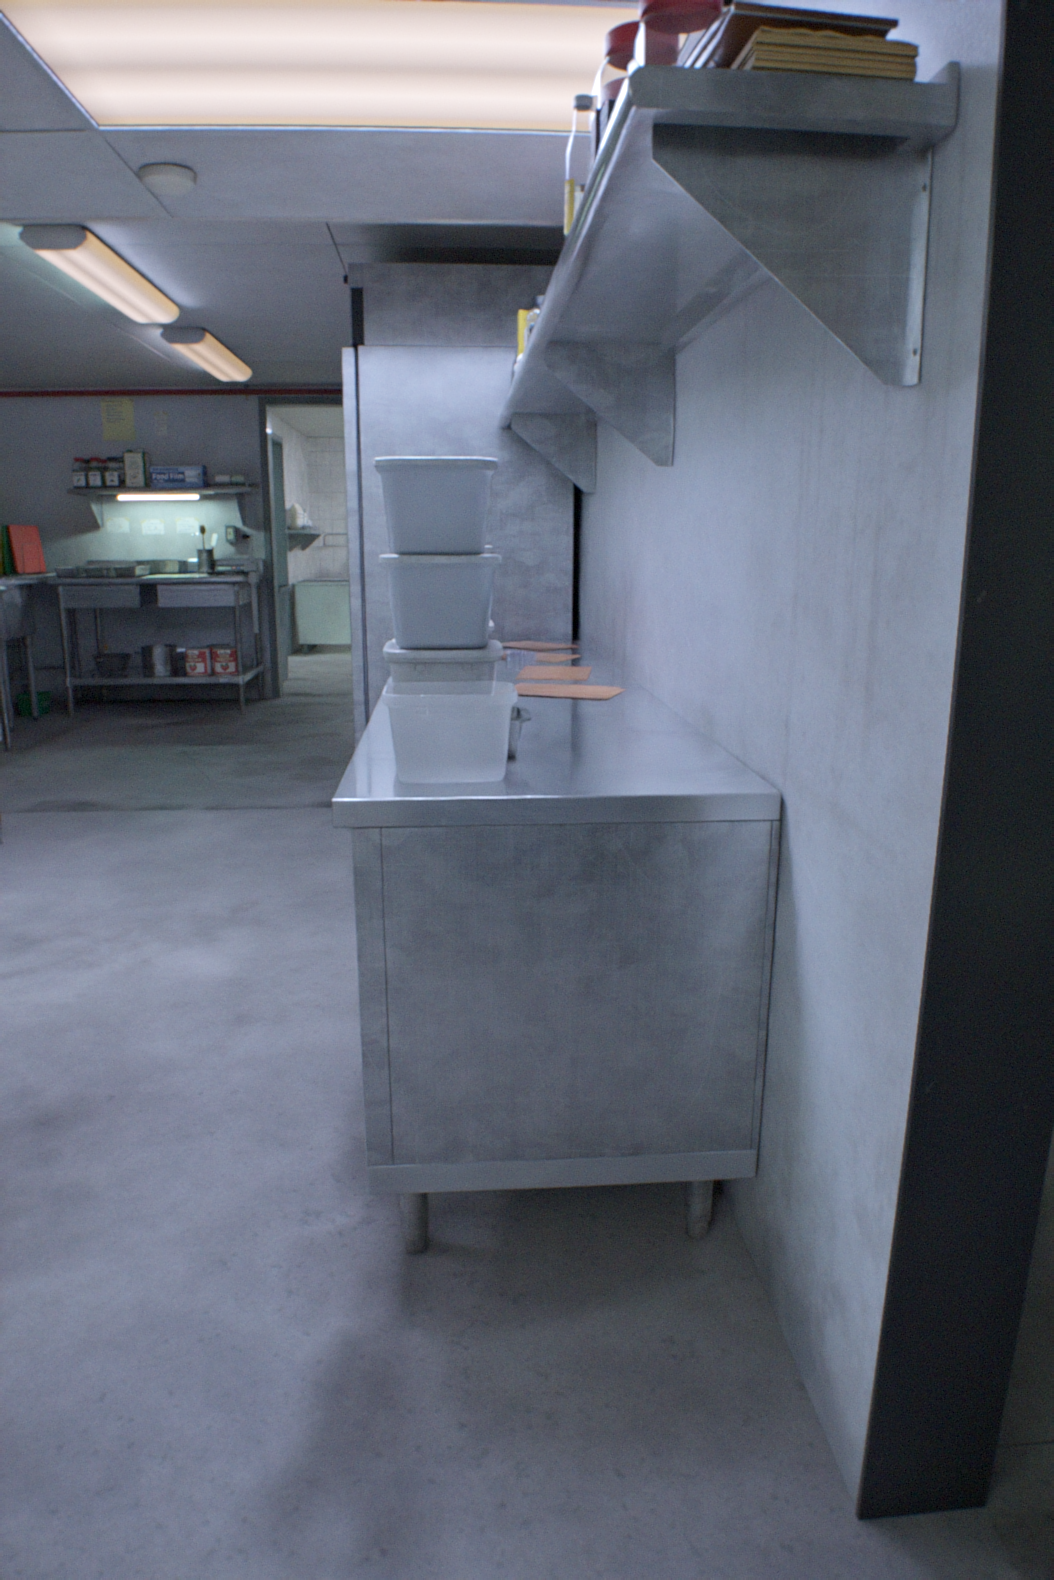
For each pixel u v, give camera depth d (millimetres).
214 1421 1265
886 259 945
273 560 7070
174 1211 1682
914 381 964
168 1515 1131
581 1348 1395
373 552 3485
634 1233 1637
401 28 1645
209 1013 2407
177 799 4416
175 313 4380
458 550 1693
